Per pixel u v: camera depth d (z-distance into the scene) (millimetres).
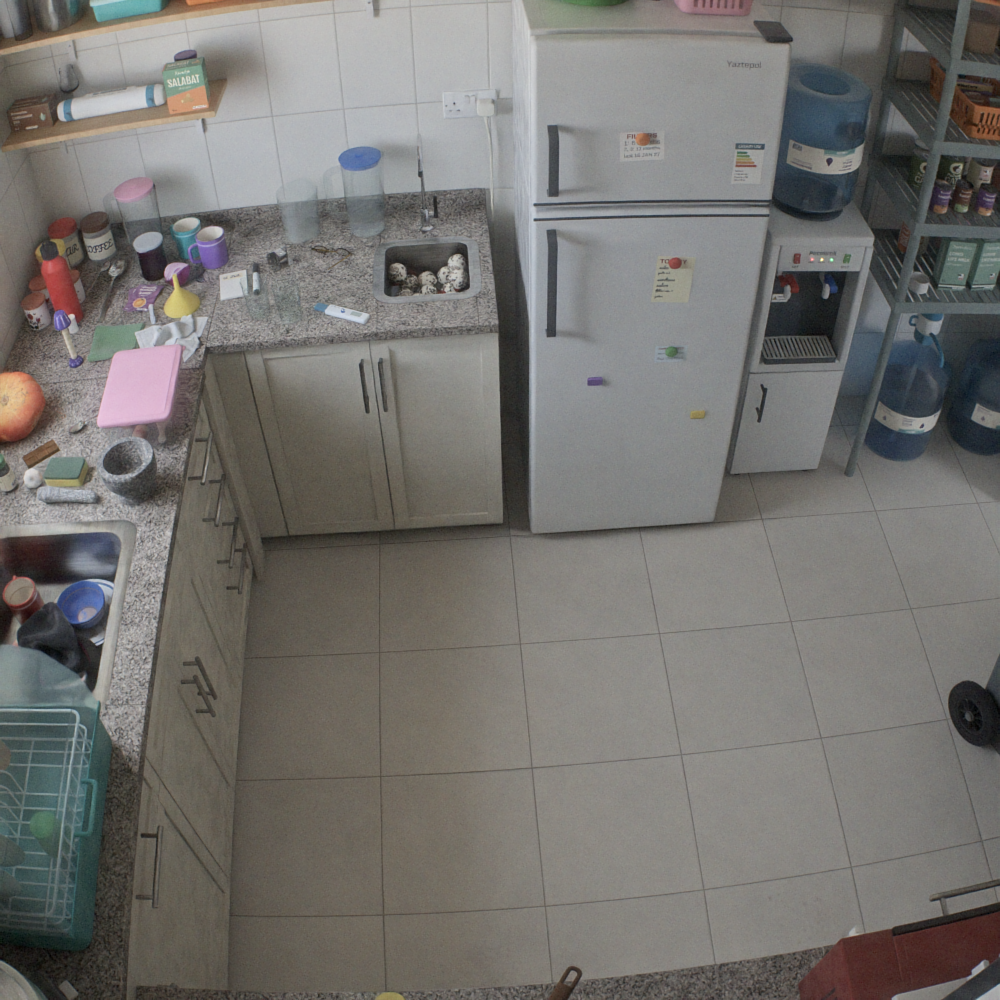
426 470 2969
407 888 2457
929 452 3436
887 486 3331
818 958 1603
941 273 2818
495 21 2513
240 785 2650
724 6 2133
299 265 2750
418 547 3196
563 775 2670
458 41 2551
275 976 2287
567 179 2248
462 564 3149
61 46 2410
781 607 3016
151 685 1884
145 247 2641
